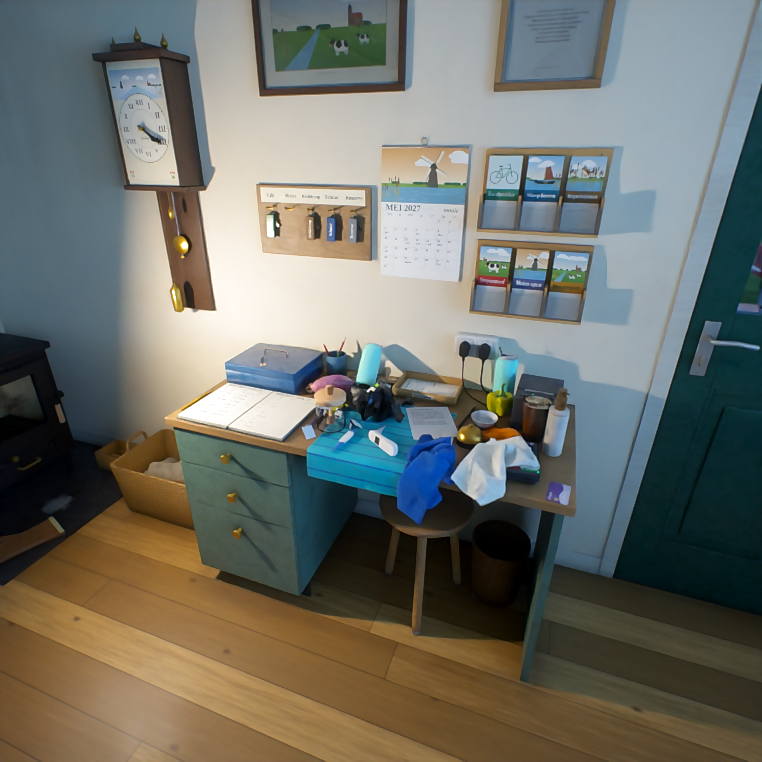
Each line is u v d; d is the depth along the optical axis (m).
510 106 1.401
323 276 1.839
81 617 1.752
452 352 1.780
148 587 1.876
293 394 1.736
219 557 1.821
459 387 1.735
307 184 1.712
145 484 2.124
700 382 1.524
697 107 1.256
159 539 2.112
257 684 1.534
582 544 1.921
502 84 1.372
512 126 1.419
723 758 1.353
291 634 1.696
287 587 1.748
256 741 1.384
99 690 1.513
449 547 2.081
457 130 1.474
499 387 1.660
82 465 2.609
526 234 1.467
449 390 1.777
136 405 2.533
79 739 1.386
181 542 2.097
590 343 1.594
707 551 1.749
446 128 1.483
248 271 1.948
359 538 2.126
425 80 1.450
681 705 1.484
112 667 1.582
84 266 2.256
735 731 1.417
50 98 1.943
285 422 1.540
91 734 1.398
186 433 1.598
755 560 1.705
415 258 1.677
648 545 1.821
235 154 1.762
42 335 2.570
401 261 1.699
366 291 1.801
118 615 1.761
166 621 1.740
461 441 1.434
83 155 2.000
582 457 1.769
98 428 2.732
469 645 1.662
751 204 1.298
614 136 1.343
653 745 1.382
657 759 1.350
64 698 1.490
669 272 1.431
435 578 1.926
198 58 1.665
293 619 1.751
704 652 1.644
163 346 2.288
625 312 1.518
